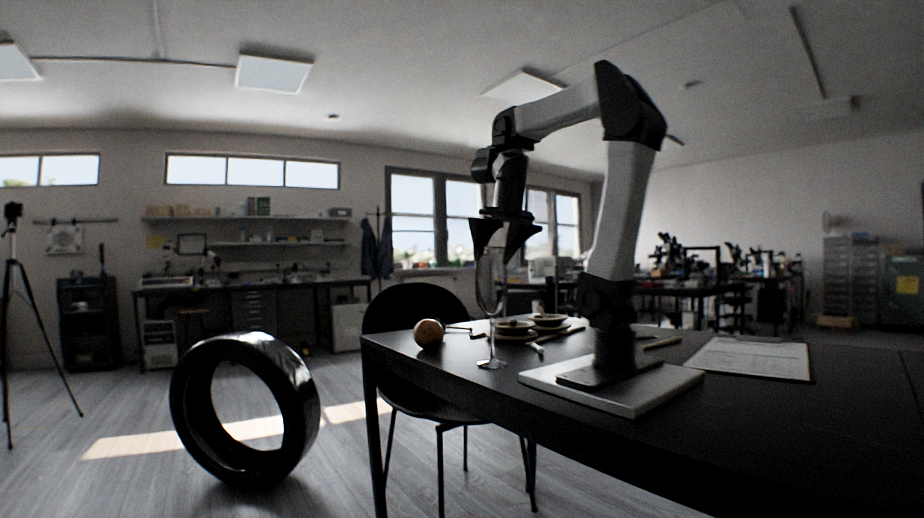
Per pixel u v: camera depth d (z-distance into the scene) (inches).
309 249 179.90
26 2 47.64
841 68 85.87
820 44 77.25
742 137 168.64
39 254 110.72
